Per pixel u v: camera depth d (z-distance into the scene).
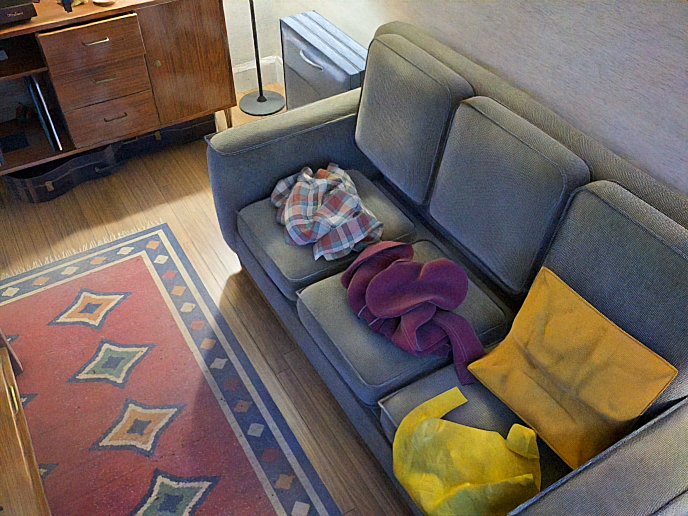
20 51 2.621
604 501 1.225
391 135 2.052
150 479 1.902
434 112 1.857
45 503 1.703
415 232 2.137
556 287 1.511
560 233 1.569
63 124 2.905
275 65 3.544
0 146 2.750
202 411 2.068
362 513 1.827
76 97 2.654
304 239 2.025
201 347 2.255
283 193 2.222
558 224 1.581
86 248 2.631
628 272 1.416
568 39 1.725
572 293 1.488
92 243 2.653
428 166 1.956
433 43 2.081
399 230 2.106
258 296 2.434
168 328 2.318
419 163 1.966
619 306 1.452
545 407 1.512
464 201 1.832
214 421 2.041
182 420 2.044
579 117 1.791
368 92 2.119
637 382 1.376
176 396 2.110
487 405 1.622
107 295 2.438
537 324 1.512
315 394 2.116
